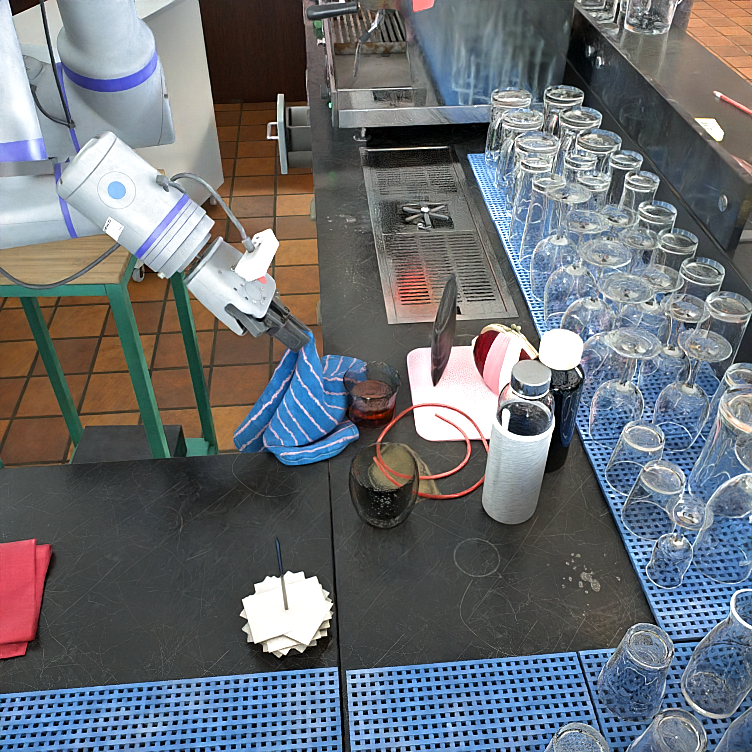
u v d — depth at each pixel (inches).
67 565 35.97
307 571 35.68
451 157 68.69
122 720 30.07
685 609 34.11
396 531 37.41
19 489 39.51
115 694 30.87
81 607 34.28
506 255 56.38
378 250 56.82
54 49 95.98
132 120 52.63
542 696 30.90
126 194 35.42
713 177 45.60
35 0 155.50
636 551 36.05
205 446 83.70
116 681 31.66
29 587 34.62
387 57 77.57
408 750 29.52
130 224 35.90
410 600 34.50
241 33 162.95
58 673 31.93
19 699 30.75
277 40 164.49
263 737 29.56
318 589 33.53
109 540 37.06
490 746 29.28
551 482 39.76
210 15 160.13
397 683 31.21
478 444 41.84
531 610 34.10
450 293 45.56
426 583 35.17
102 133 35.55
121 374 102.00
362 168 67.20
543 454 34.71
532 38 65.13
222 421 95.12
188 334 74.63
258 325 38.44
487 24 64.08
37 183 38.88
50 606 34.33
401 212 63.35
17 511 38.42
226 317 38.25
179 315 73.13
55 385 78.69
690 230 48.38
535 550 36.54
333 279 54.06
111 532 37.42
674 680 31.25
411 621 33.71
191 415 95.96
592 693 30.87
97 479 40.01
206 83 124.25
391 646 32.81
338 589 34.95
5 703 30.61
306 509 38.46
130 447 78.12
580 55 66.63
